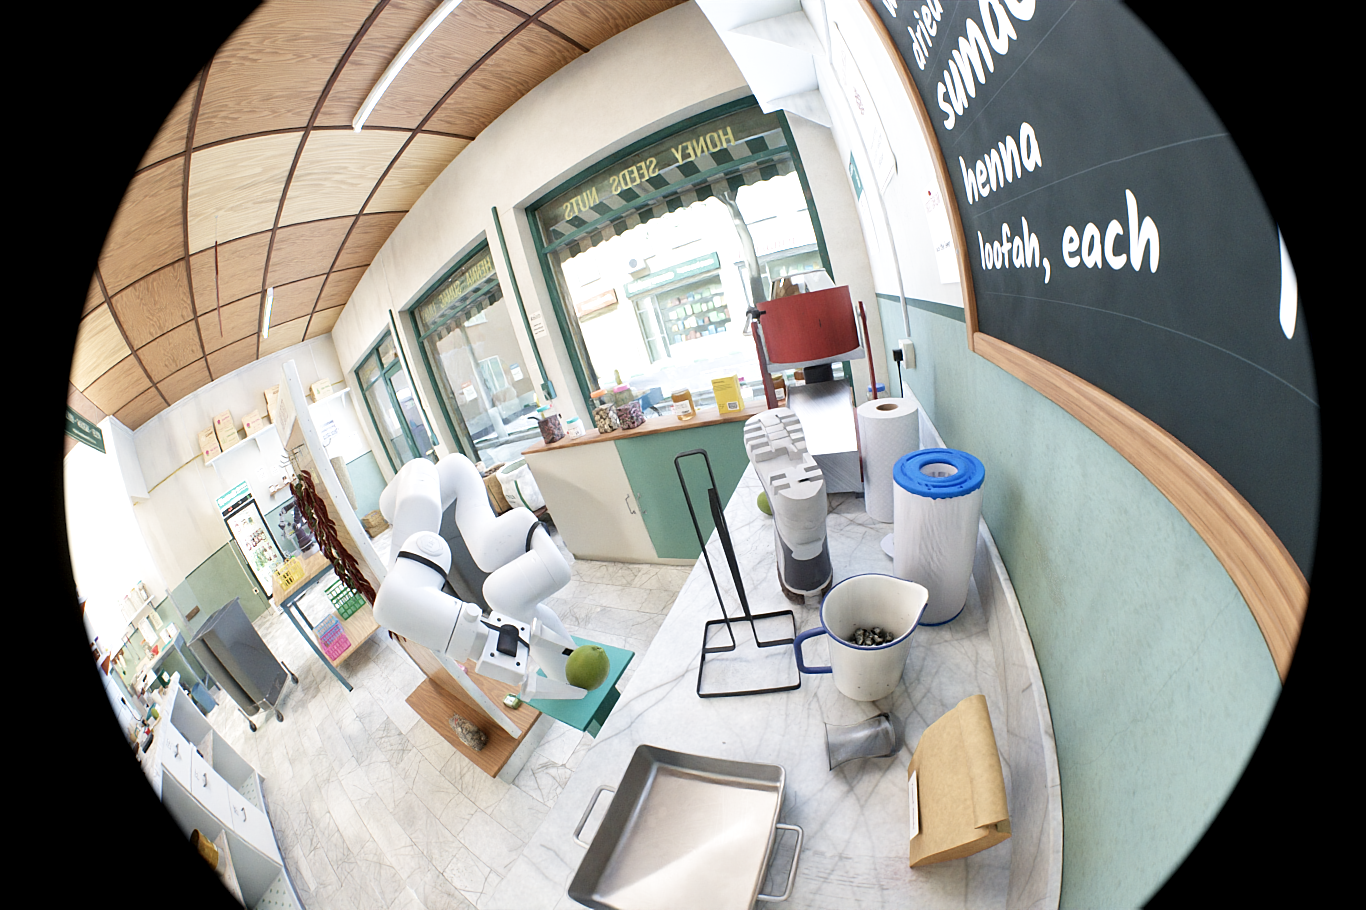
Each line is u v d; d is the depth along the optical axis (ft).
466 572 5.665
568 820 1.026
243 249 3.551
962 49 0.414
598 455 6.413
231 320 5.303
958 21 0.326
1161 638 0.261
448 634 1.139
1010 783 0.663
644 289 43.515
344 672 5.461
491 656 1.217
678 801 1.067
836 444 2.586
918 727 1.062
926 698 1.160
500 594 1.891
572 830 0.981
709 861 0.810
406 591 1.100
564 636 2.204
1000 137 0.534
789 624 1.816
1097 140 0.209
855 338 2.678
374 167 4.989
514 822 2.744
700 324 44.531
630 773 1.120
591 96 5.122
